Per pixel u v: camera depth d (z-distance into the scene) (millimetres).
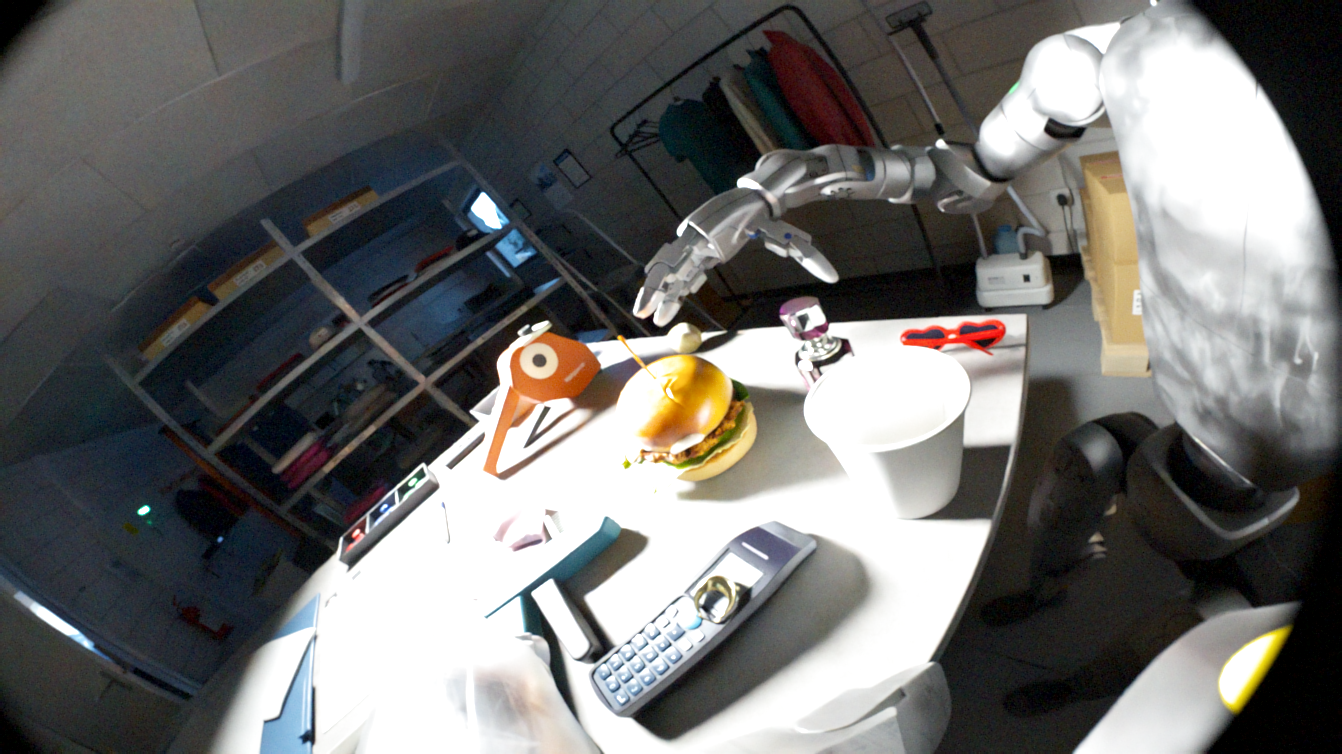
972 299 1400
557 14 1546
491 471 516
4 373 714
